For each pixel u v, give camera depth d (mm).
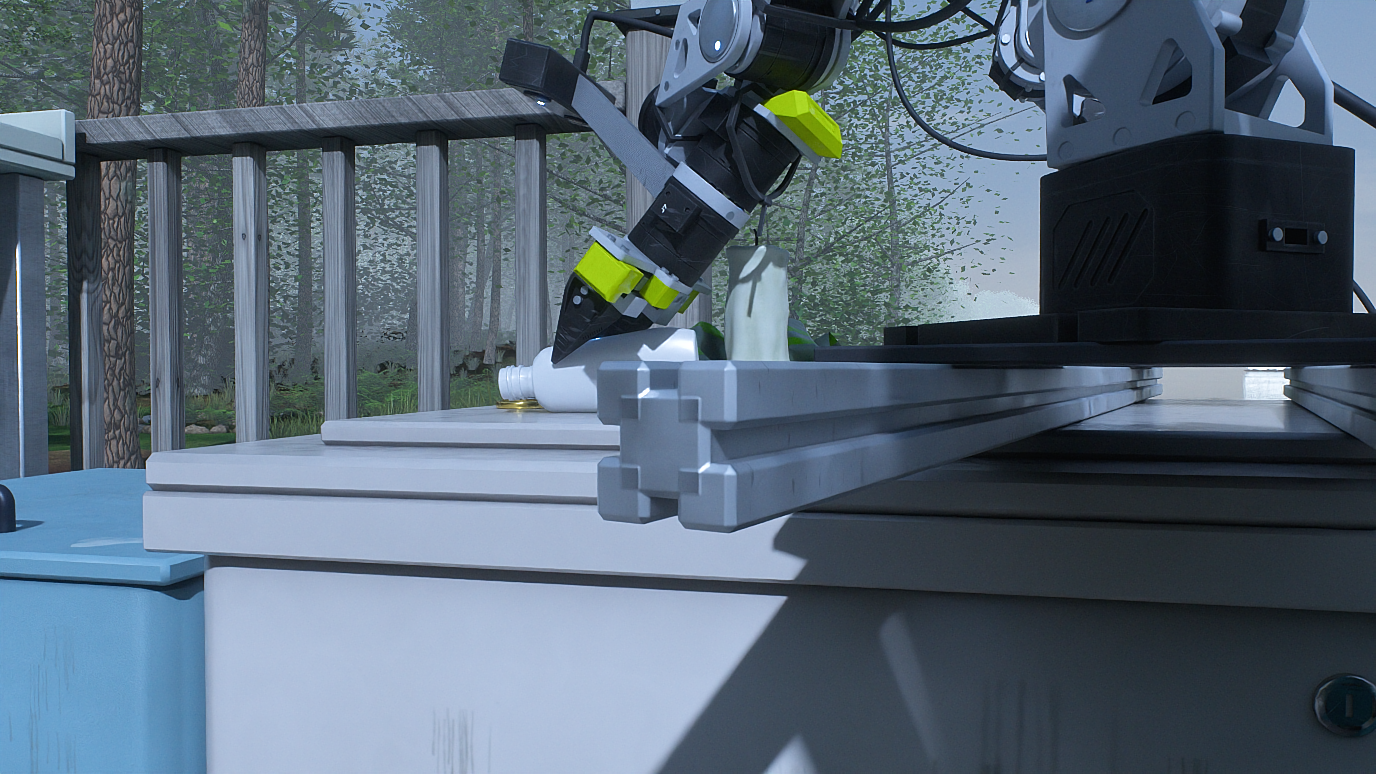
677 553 409
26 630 627
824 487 188
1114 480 370
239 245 1213
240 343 1216
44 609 623
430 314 1155
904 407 236
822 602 407
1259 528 359
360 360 27609
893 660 401
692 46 547
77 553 618
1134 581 368
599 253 521
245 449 492
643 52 1058
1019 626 389
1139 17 303
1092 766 384
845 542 393
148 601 608
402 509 439
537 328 1124
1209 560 362
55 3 14848
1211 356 238
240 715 475
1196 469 387
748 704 416
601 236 520
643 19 1047
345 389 1186
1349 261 302
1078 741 385
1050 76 333
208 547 463
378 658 456
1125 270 306
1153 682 378
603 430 480
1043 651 387
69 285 1274
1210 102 283
